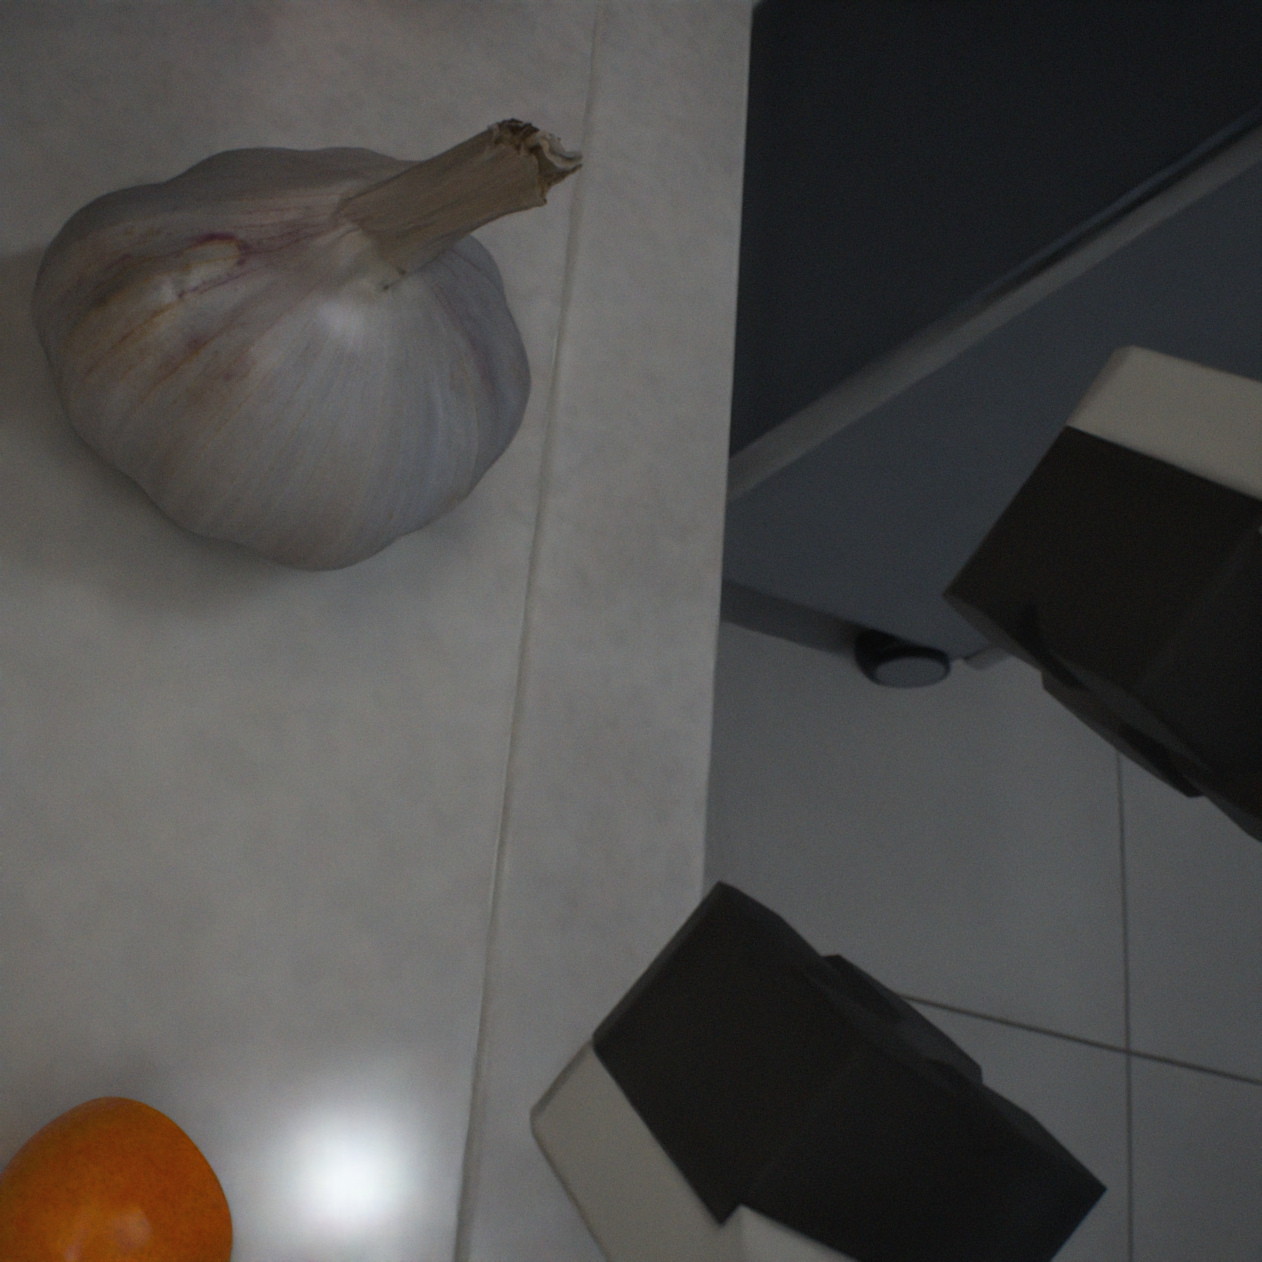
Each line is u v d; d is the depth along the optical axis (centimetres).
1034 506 7.7
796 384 120.6
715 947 7.7
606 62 29.9
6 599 20.4
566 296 27.5
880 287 115.0
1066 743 172.9
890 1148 6.9
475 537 24.7
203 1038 19.9
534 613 24.9
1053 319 107.1
